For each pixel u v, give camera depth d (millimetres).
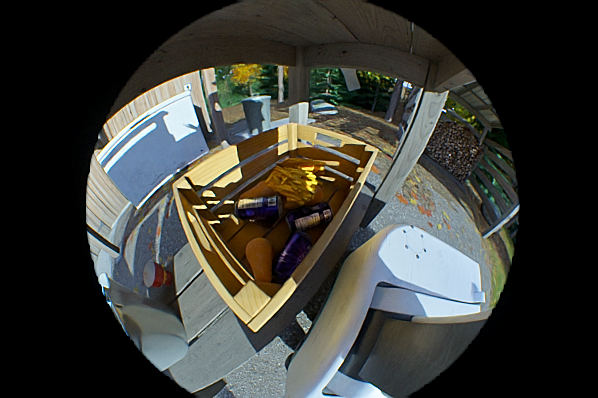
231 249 265
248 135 1443
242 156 280
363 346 82
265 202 279
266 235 328
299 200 286
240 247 289
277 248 295
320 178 451
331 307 183
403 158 283
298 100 369
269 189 344
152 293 140
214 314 178
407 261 152
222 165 244
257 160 331
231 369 86
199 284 218
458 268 115
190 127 777
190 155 957
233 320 180
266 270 192
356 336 92
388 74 151
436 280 118
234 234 314
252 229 324
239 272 155
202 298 196
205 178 221
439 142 1355
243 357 120
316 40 137
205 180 223
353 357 74
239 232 316
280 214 293
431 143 1467
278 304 74
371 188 466
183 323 130
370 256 170
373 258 164
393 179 351
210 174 228
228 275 107
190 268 239
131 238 388
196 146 964
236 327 170
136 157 385
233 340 146
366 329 102
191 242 97
